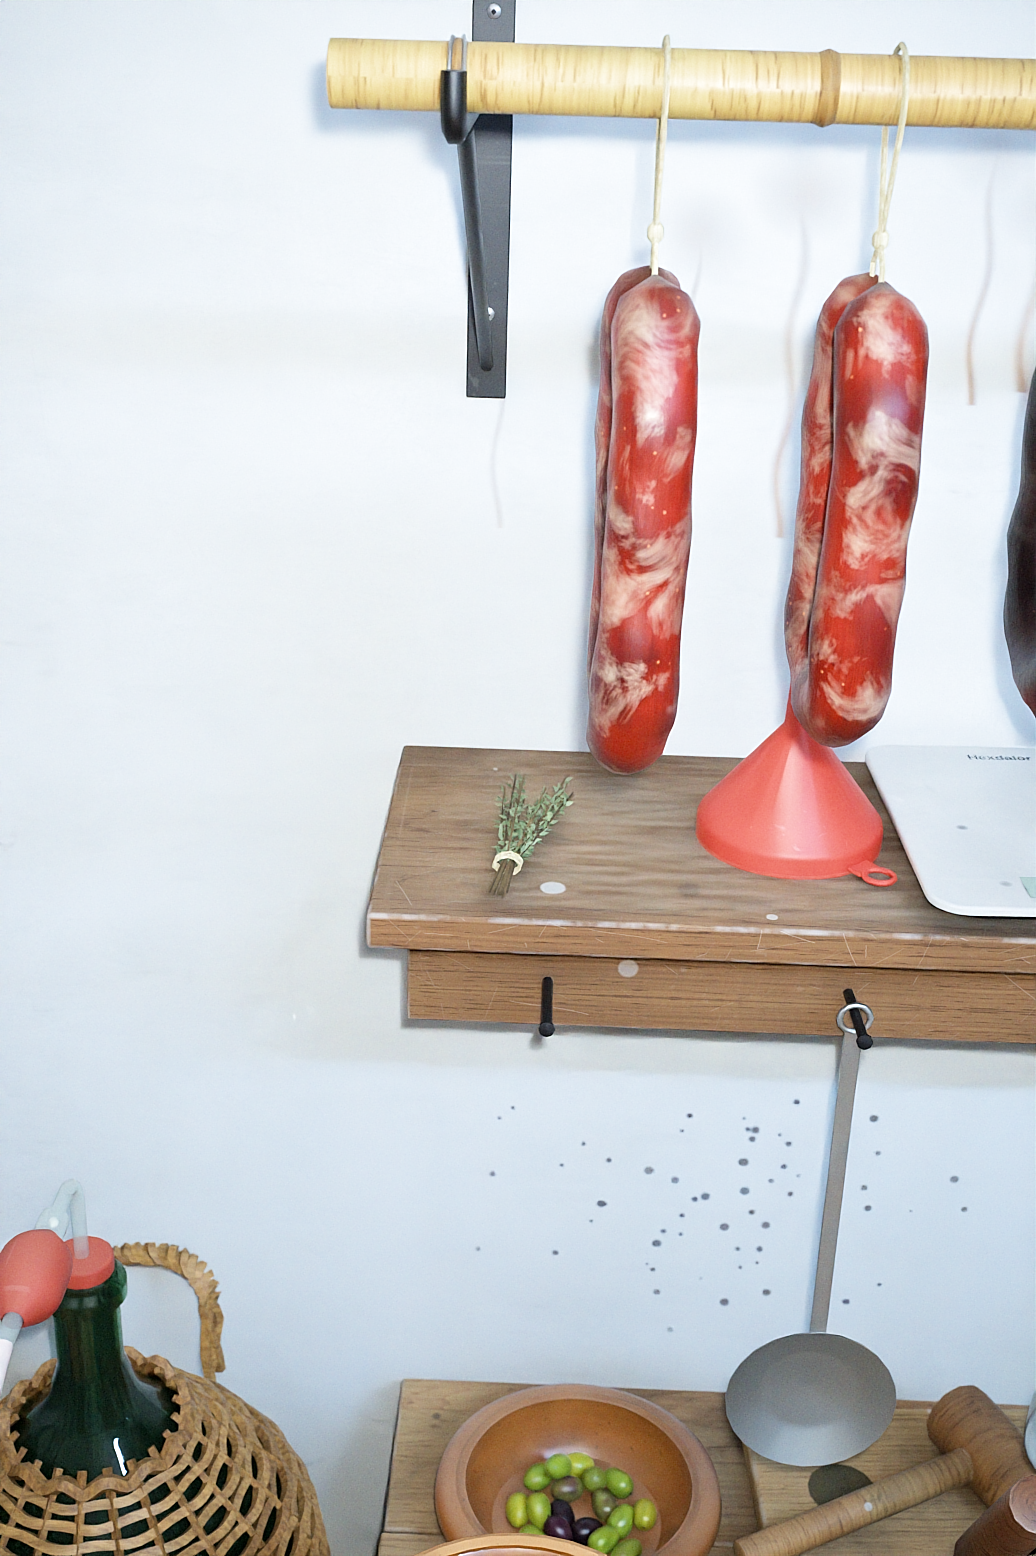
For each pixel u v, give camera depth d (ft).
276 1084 4.283
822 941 3.200
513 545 3.719
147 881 4.069
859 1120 4.273
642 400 2.305
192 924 4.111
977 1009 3.361
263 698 3.877
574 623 3.785
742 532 3.692
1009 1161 4.308
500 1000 3.386
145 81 3.371
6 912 4.114
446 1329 4.572
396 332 3.548
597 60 2.264
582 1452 4.272
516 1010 3.394
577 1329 4.559
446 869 3.371
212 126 3.400
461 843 3.471
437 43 2.281
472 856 3.422
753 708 3.851
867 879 3.348
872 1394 3.629
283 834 4.010
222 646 3.831
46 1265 3.259
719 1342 4.562
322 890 4.065
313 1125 4.328
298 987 4.171
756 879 3.368
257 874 4.053
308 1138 4.344
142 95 3.382
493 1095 4.277
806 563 2.639
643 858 3.434
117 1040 4.246
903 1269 4.450
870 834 3.426
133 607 3.801
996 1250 4.417
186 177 3.440
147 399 3.618
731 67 2.260
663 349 2.302
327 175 3.430
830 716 2.491
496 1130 4.318
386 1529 4.113
